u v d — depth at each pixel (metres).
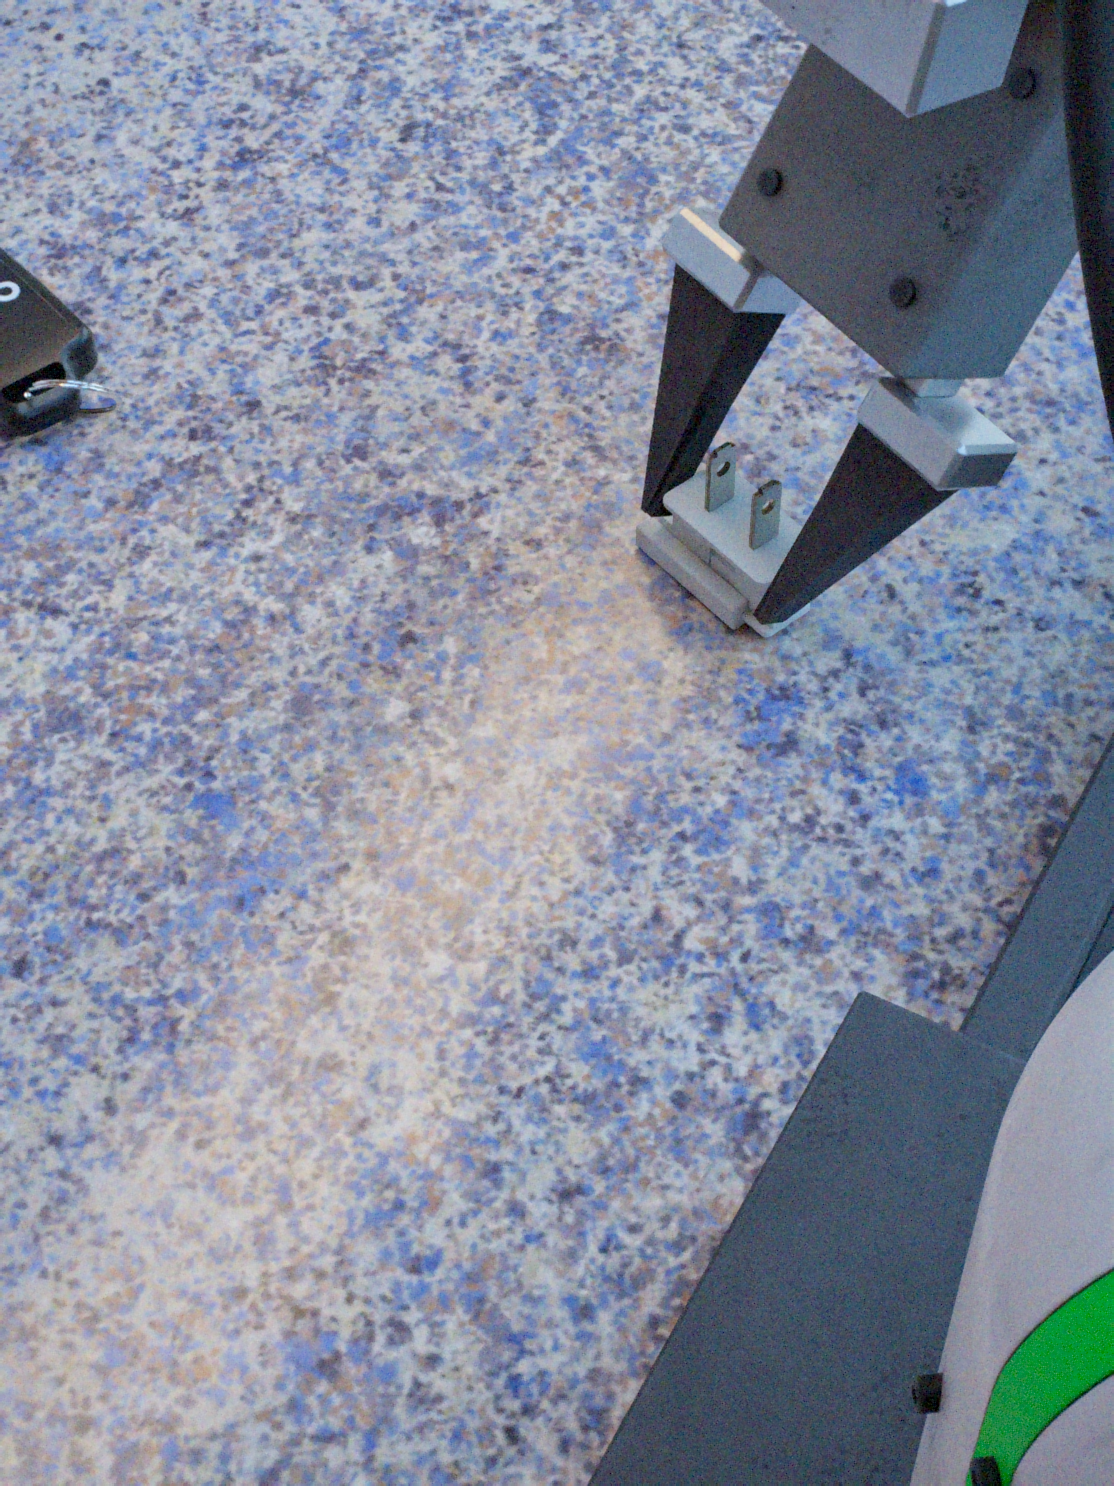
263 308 0.686
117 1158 0.531
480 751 0.594
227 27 0.760
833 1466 0.441
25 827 0.583
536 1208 0.523
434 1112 0.537
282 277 0.694
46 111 0.738
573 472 0.648
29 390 0.644
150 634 0.618
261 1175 0.528
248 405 0.664
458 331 0.680
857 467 0.568
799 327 0.678
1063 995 0.505
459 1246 0.518
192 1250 0.518
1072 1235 0.212
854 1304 0.459
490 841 0.579
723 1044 0.545
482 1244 0.518
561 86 0.741
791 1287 0.461
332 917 0.567
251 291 0.690
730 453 0.596
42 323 0.662
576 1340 0.505
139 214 0.710
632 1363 0.502
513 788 0.588
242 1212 0.523
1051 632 0.613
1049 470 0.645
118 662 0.612
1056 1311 0.212
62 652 0.615
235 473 0.650
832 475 0.574
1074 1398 0.208
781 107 0.557
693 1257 0.515
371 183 0.716
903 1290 0.460
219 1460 0.491
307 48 0.753
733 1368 0.452
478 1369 0.502
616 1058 0.544
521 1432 0.494
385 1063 0.544
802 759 0.591
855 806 0.583
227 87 0.743
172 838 0.581
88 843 0.580
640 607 0.620
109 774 0.592
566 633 0.616
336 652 0.613
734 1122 0.534
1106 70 0.313
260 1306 0.511
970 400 0.661
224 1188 0.527
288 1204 0.524
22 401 0.657
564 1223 0.520
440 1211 0.523
